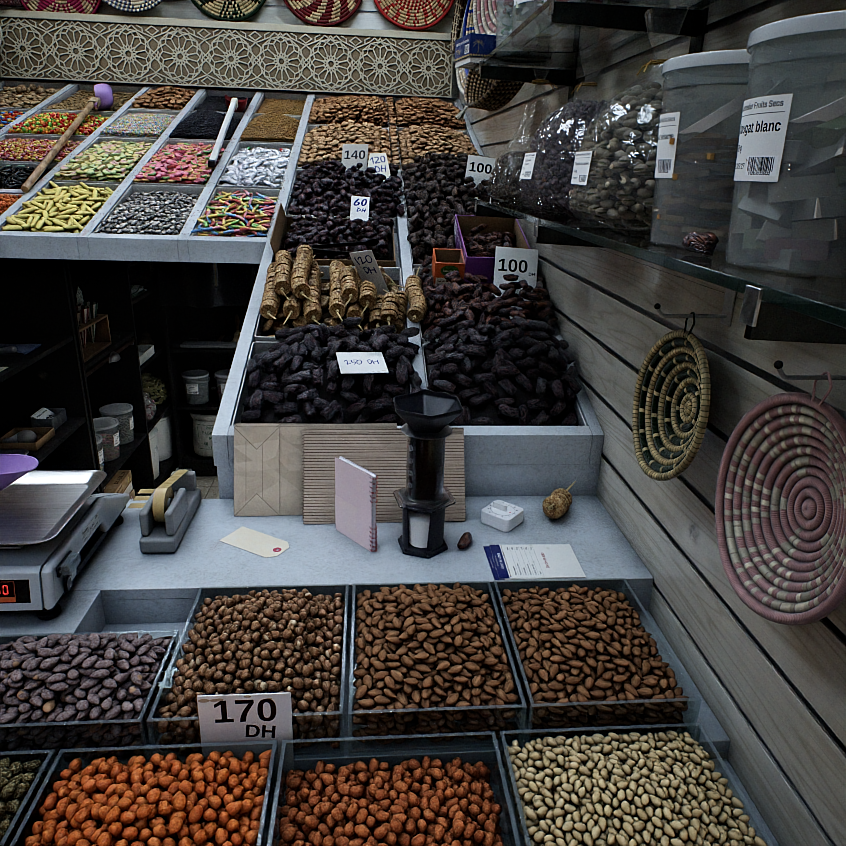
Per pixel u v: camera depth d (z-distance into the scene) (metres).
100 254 1.969
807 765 0.735
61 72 3.281
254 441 1.281
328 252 1.924
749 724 0.854
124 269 3.081
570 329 1.593
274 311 1.635
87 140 2.636
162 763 0.772
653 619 1.126
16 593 0.938
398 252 2.107
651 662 0.923
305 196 2.253
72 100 3.105
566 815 0.725
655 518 1.148
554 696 0.867
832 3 0.697
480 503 1.359
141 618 1.070
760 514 0.745
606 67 1.363
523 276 1.790
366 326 1.652
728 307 0.892
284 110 3.157
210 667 0.896
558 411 1.408
